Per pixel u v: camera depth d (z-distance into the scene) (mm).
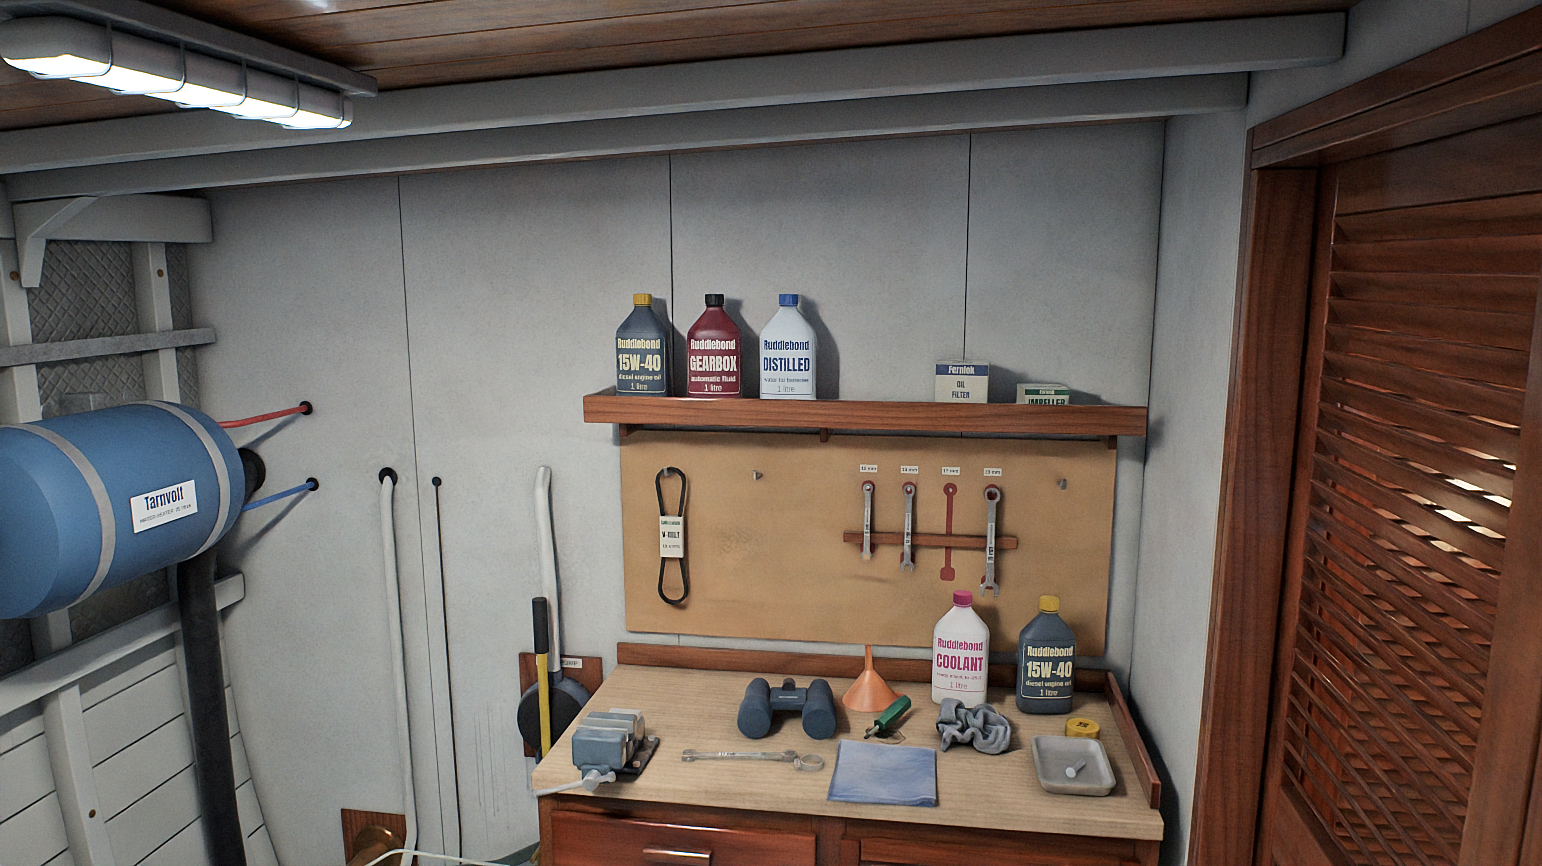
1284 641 1441
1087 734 1912
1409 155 1091
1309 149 1157
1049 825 1661
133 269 2148
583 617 2311
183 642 2196
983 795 1724
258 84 965
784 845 1743
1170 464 1839
